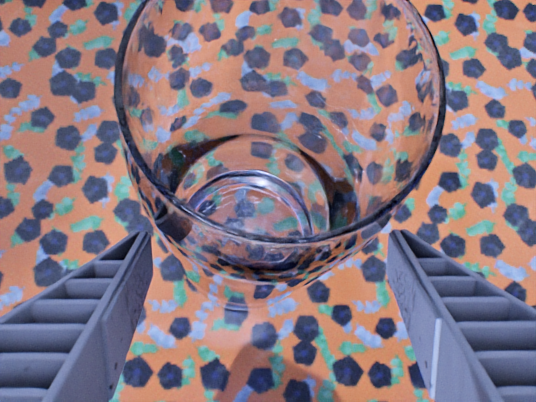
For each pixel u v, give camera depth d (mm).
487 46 359
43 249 313
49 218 317
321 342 310
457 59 355
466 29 361
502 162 341
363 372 308
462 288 153
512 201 336
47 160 325
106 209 320
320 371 306
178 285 313
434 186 335
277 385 304
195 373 303
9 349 133
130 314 160
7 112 330
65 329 131
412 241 181
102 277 166
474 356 118
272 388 303
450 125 345
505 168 340
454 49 357
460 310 142
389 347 312
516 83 354
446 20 361
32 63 338
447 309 137
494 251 328
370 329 313
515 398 107
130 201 322
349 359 309
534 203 336
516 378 119
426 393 307
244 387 302
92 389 129
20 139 327
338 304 315
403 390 307
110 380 140
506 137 345
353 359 309
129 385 299
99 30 346
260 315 312
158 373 301
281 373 305
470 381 115
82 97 335
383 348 311
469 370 116
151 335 306
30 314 142
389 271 186
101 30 346
